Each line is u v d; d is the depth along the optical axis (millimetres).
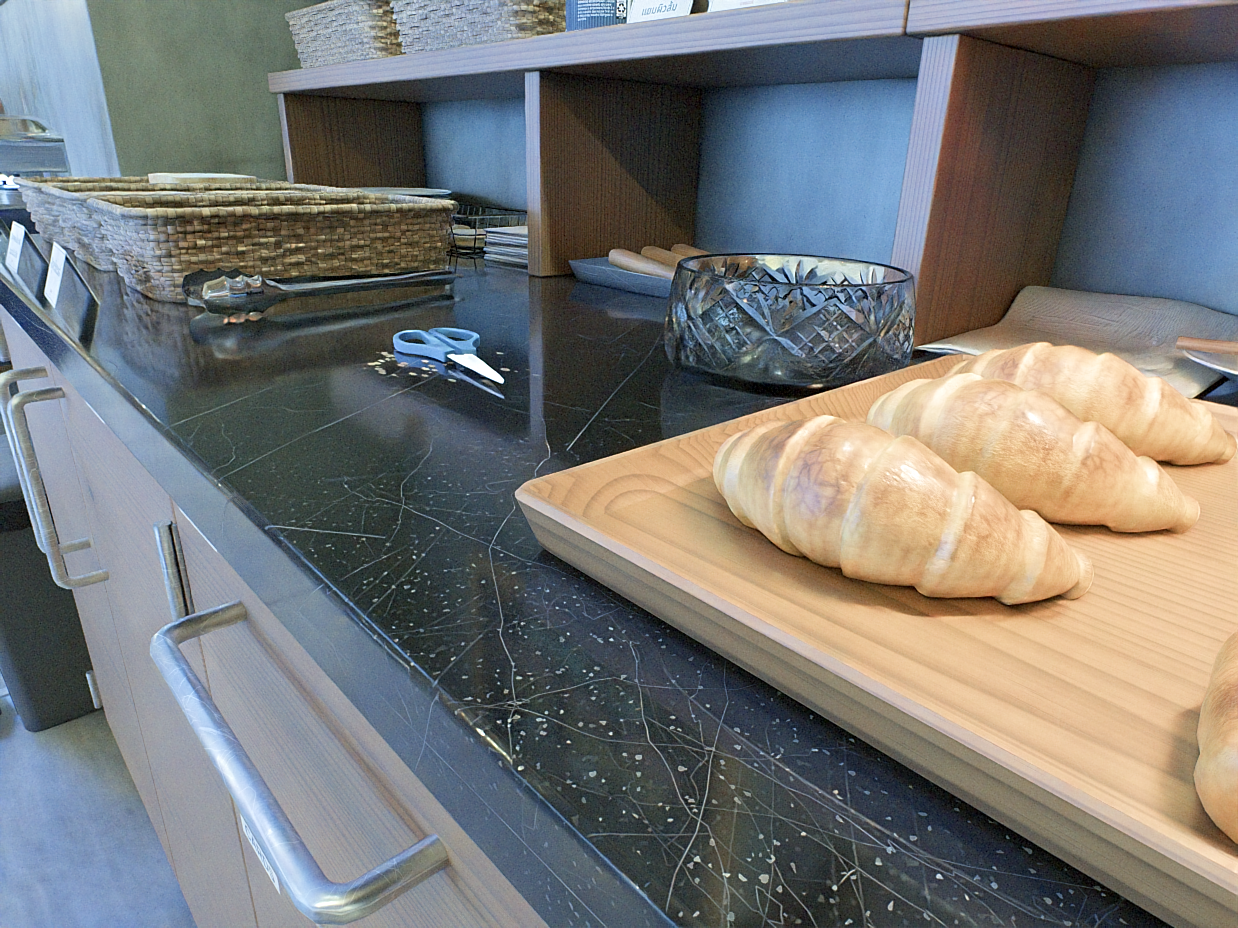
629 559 216
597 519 266
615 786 165
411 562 251
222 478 311
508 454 343
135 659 815
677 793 163
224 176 1071
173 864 1031
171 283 634
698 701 191
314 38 1122
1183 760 165
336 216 697
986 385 278
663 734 180
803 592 225
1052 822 144
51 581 1371
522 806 170
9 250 807
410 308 649
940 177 501
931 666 194
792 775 169
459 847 257
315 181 1271
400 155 1353
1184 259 608
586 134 813
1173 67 586
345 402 406
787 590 226
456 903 272
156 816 1054
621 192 867
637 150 865
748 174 889
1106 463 255
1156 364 498
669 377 469
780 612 215
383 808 308
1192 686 189
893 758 173
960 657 198
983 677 190
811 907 139
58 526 1150
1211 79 572
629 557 216
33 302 630
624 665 204
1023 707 180
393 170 1352
